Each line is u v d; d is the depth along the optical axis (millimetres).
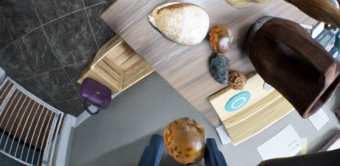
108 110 1053
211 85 303
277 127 361
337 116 213
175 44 213
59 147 1008
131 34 185
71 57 901
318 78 99
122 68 1088
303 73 120
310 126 281
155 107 761
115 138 804
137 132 727
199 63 250
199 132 102
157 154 95
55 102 1170
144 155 91
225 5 179
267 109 376
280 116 337
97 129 997
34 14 566
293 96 141
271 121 347
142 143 662
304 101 121
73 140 1187
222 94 310
